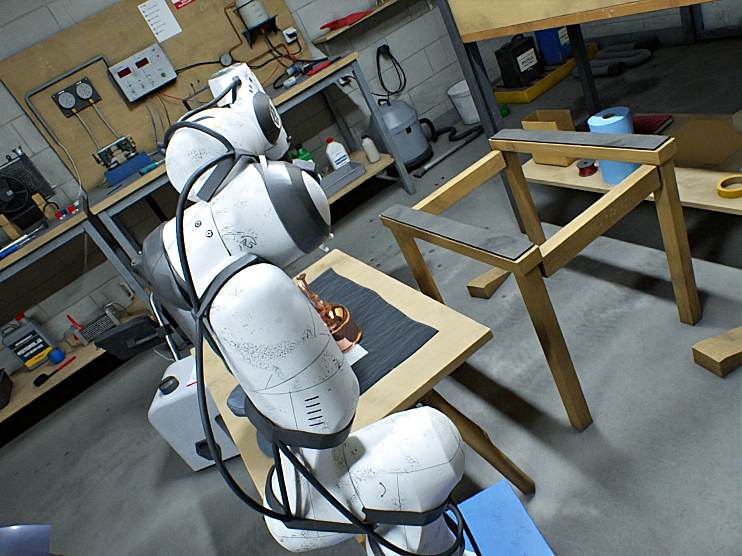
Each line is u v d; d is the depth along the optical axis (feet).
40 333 9.930
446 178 11.112
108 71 9.898
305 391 1.821
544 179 7.219
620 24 12.371
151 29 10.042
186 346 10.006
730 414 4.485
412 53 12.655
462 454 2.093
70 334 10.797
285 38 11.098
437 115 13.379
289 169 1.944
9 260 8.306
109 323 9.901
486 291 7.160
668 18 11.365
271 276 1.792
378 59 12.185
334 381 1.882
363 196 12.344
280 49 11.204
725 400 4.605
